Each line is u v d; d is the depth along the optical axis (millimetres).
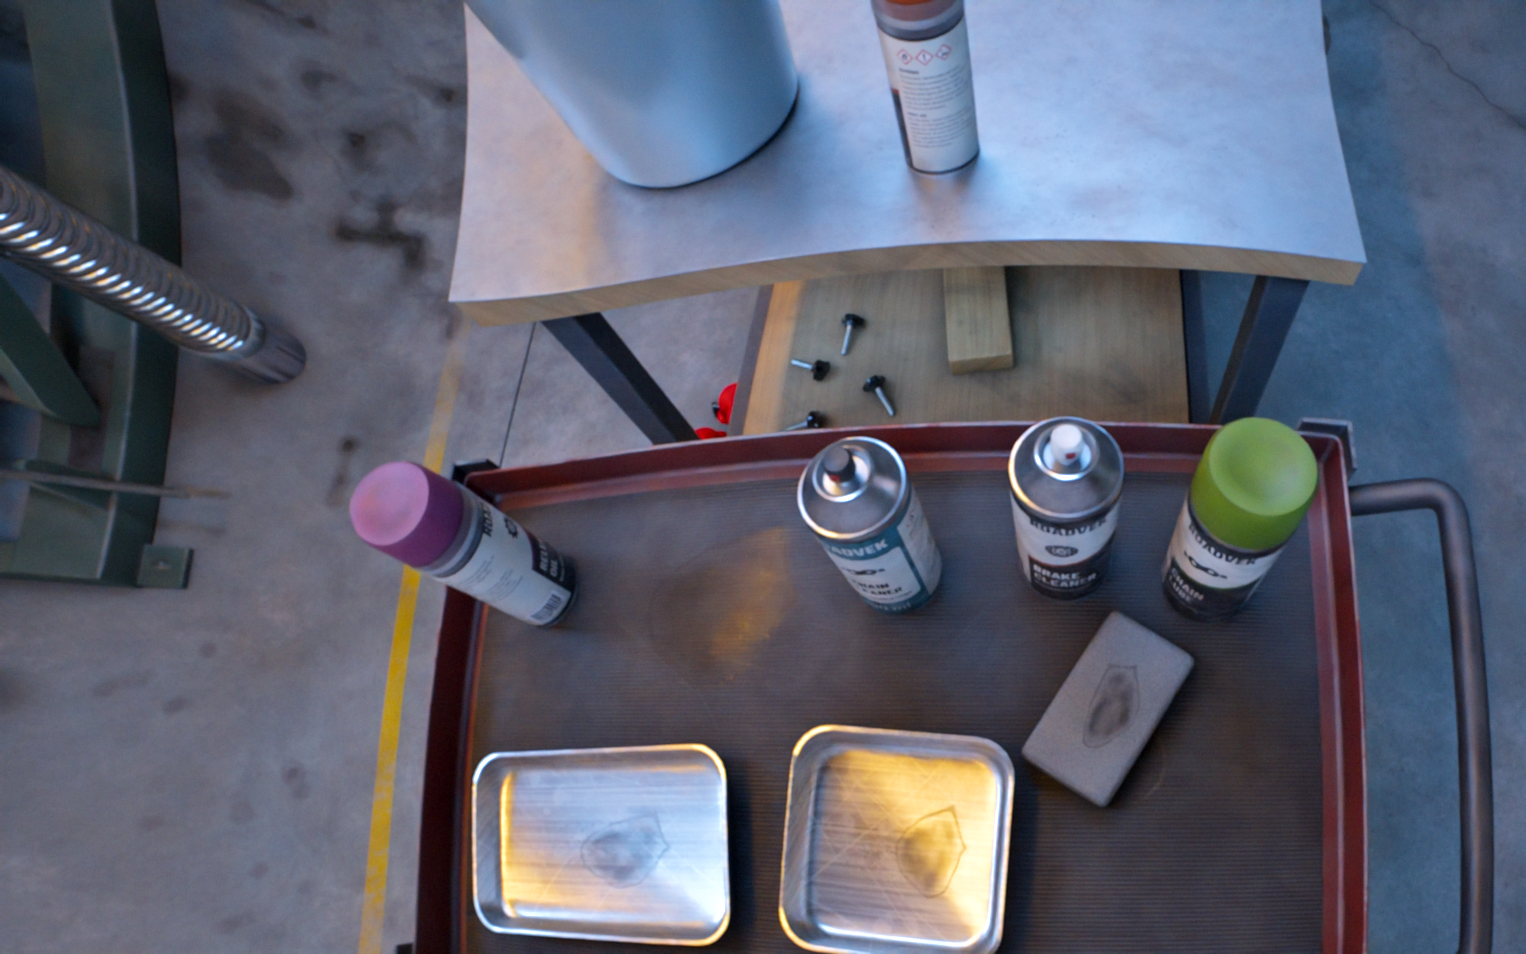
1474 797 529
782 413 1212
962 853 586
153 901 1340
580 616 608
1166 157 611
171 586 1421
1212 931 582
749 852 585
